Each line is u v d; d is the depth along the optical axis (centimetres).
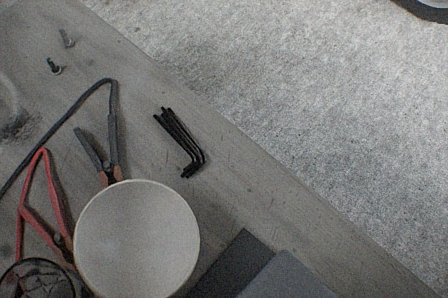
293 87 154.6
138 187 44.0
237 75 156.7
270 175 49.3
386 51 160.0
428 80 155.2
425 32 163.3
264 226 47.2
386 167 143.0
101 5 170.2
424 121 149.0
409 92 153.4
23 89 54.1
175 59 159.5
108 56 55.6
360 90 153.8
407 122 149.0
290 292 25.3
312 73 156.6
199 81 156.1
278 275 25.7
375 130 148.0
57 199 47.1
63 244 46.7
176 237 45.0
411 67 157.3
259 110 151.5
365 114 150.3
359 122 149.2
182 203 42.4
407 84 154.6
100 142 51.2
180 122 51.4
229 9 167.8
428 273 129.6
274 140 147.3
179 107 52.6
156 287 42.2
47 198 48.7
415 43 161.3
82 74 54.7
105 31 57.1
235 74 156.9
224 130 51.4
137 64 55.0
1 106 53.3
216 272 45.0
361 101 152.2
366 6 168.0
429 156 144.1
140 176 49.5
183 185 49.1
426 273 129.6
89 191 49.0
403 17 166.0
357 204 138.6
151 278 43.6
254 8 167.8
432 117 149.6
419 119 149.3
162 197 44.5
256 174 49.4
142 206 45.8
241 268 45.1
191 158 49.1
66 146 51.0
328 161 144.2
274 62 158.5
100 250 43.9
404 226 135.5
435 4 153.0
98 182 49.3
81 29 57.3
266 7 167.9
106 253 44.3
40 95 53.7
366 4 168.4
